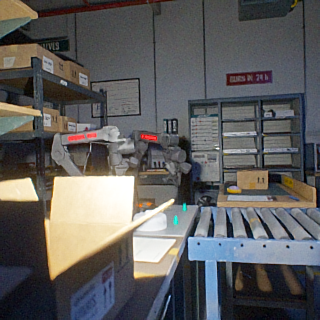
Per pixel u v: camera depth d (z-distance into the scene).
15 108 1.083
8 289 0.312
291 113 4.262
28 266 0.410
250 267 2.426
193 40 5.017
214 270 1.113
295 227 1.229
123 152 1.379
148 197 5.201
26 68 2.072
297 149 4.155
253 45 4.832
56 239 0.742
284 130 4.733
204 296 2.509
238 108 4.865
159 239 1.083
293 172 4.693
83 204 0.738
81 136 1.356
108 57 5.310
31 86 2.580
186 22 5.036
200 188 4.545
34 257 0.406
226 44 4.914
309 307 1.875
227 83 4.914
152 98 5.165
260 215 1.690
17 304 0.421
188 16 5.028
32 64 2.169
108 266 0.563
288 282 2.138
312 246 1.044
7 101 5.651
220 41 4.932
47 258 0.401
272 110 4.764
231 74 4.900
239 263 2.516
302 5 4.683
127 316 0.591
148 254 0.930
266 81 4.796
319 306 2.304
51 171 4.853
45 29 5.540
